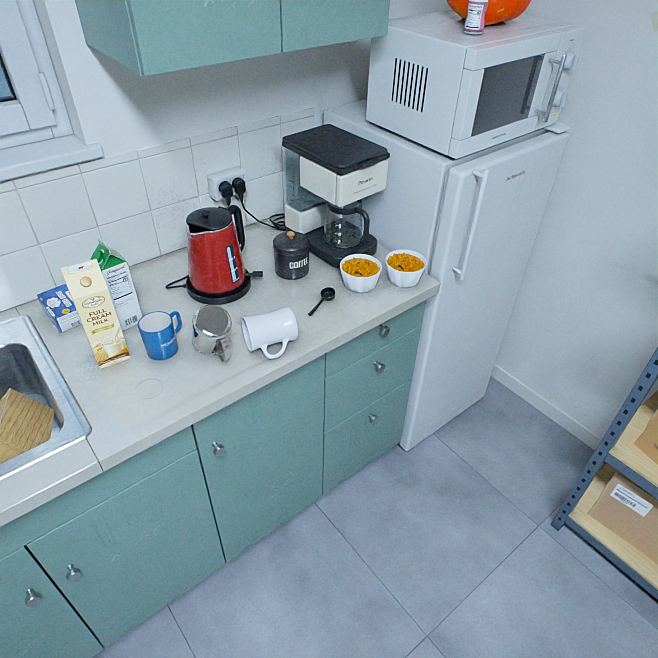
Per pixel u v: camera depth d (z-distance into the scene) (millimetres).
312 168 1423
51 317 1306
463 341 1872
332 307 1418
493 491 2029
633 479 1551
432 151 1412
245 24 1054
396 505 1974
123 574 1359
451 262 1517
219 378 1209
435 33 1284
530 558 1831
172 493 1306
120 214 1435
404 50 1328
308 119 1663
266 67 1482
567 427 2250
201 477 1348
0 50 1152
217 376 1213
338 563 1802
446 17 1436
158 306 1403
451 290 1608
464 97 1244
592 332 1977
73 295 1085
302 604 1698
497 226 1576
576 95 1673
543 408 2316
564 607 1710
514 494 2021
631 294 1796
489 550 1850
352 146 1430
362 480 2052
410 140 1467
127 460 1140
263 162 1642
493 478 2073
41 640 1288
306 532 1884
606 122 1634
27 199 1266
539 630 1656
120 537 1268
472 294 1715
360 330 1381
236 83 1451
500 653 1604
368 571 1784
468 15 1261
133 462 1155
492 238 1596
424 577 1773
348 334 1355
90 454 1044
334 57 1608
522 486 2048
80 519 1145
